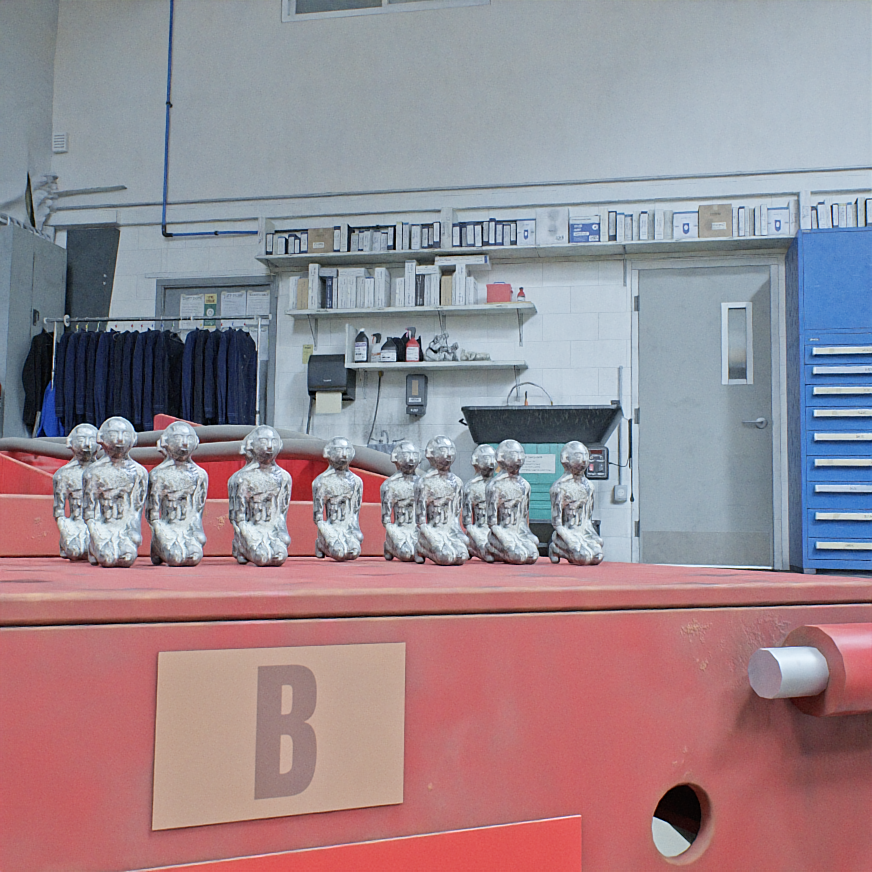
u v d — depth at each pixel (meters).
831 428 6.559
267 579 0.341
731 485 7.339
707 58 7.619
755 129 7.507
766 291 7.404
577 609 0.330
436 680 0.307
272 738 0.284
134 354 7.453
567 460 0.510
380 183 8.040
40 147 8.475
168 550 0.422
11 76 8.086
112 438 0.418
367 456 0.850
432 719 0.305
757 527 7.280
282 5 8.337
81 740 0.264
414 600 0.306
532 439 6.982
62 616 0.264
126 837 0.267
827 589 0.375
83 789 0.263
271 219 8.216
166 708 0.273
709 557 7.326
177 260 8.348
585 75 7.790
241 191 8.266
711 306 7.472
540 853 0.316
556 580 0.359
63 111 8.647
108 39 8.620
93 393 7.512
